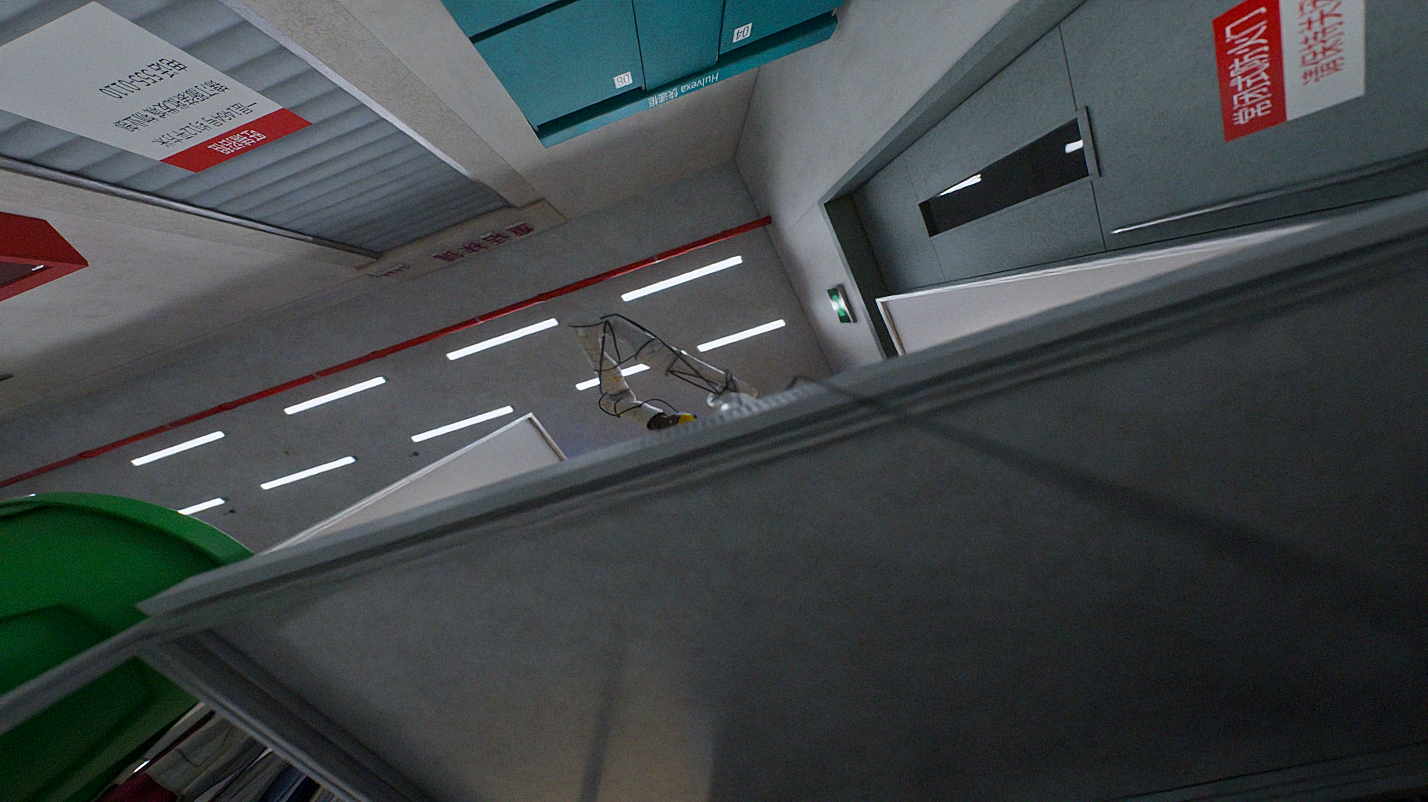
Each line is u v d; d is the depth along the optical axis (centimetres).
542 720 47.2
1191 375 33.2
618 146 171.6
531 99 90.3
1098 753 49.3
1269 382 33.4
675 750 49.0
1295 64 49.1
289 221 154.4
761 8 85.1
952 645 43.3
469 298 250.8
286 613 41.7
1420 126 43.9
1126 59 62.7
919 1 78.1
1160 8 56.7
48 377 222.1
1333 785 47.7
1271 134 53.6
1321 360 32.8
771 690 45.6
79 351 201.9
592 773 50.5
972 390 30.6
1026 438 35.1
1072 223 83.3
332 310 253.2
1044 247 91.8
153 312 185.9
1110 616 41.9
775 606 41.4
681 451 33.1
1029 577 40.2
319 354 262.6
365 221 171.3
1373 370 33.1
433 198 171.2
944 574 40.1
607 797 52.1
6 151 91.6
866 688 45.5
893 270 153.7
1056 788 51.6
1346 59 45.8
